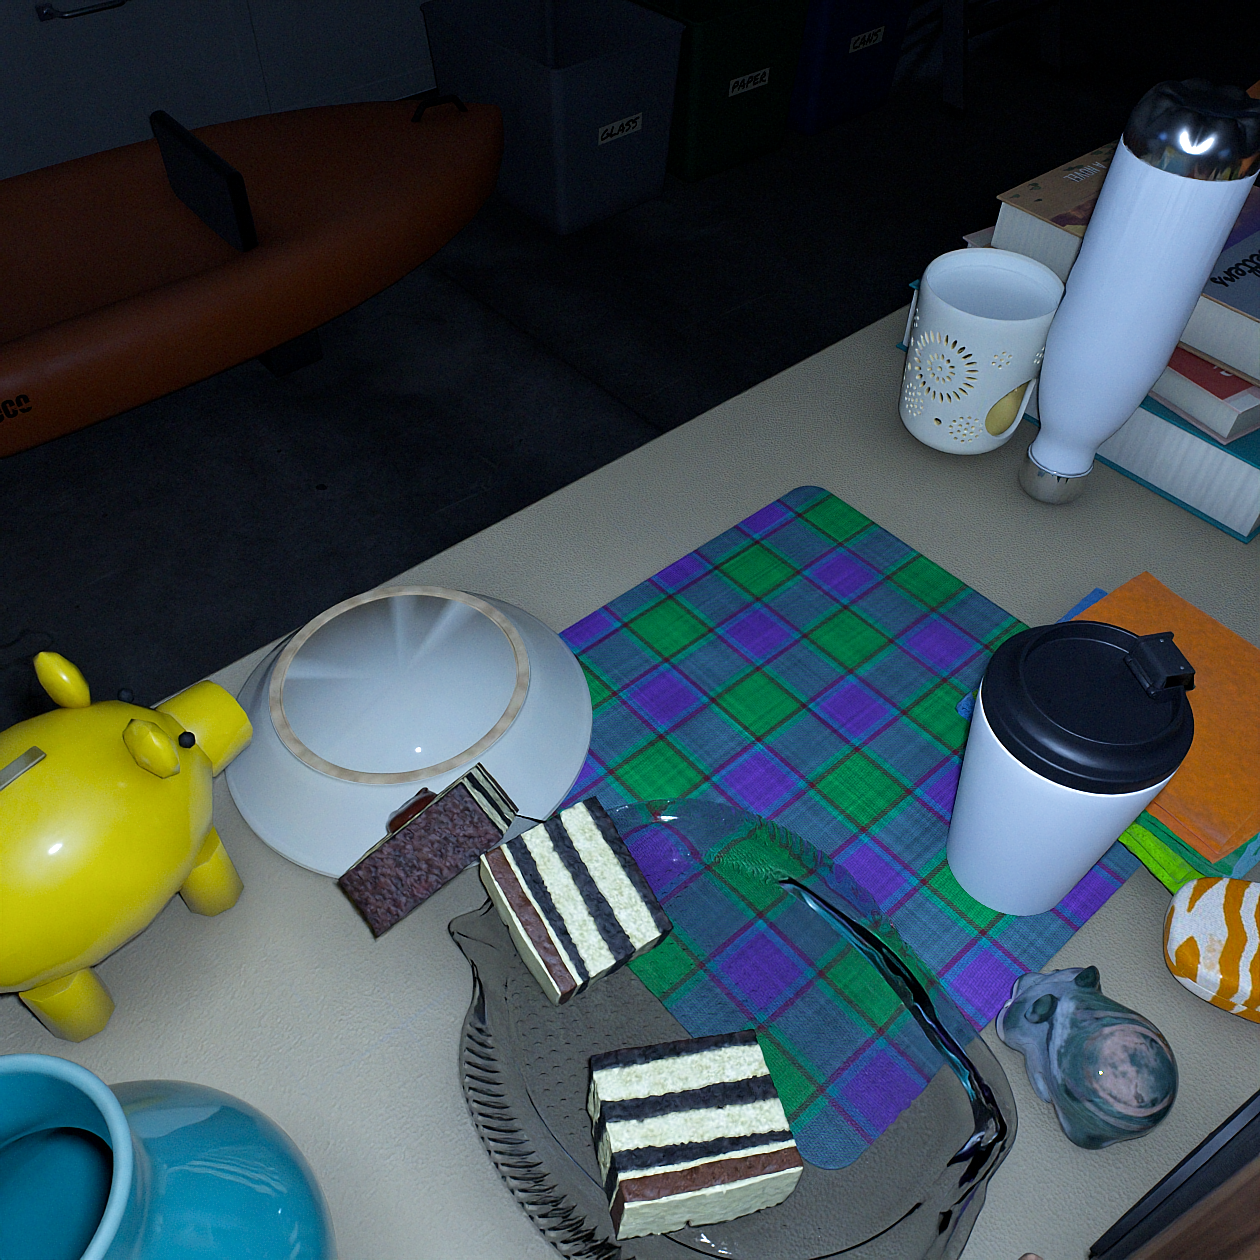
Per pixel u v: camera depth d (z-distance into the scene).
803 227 2.482
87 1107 0.305
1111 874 0.560
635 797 0.587
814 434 0.798
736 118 2.569
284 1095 0.485
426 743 0.563
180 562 1.752
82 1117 0.312
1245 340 0.702
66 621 1.666
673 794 0.589
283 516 1.827
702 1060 0.456
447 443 1.958
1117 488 0.762
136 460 1.917
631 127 2.374
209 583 1.722
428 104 2.168
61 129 2.402
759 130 2.643
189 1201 0.323
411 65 2.845
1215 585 0.701
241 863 0.560
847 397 0.828
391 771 0.551
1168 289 0.614
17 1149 0.385
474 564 0.705
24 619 1.668
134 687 1.583
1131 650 0.467
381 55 2.778
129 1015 0.508
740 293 2.296
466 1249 0.445
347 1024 0.506
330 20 2.646
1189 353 0.729
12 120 2.331
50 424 1.741
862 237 2.455
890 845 0.570
